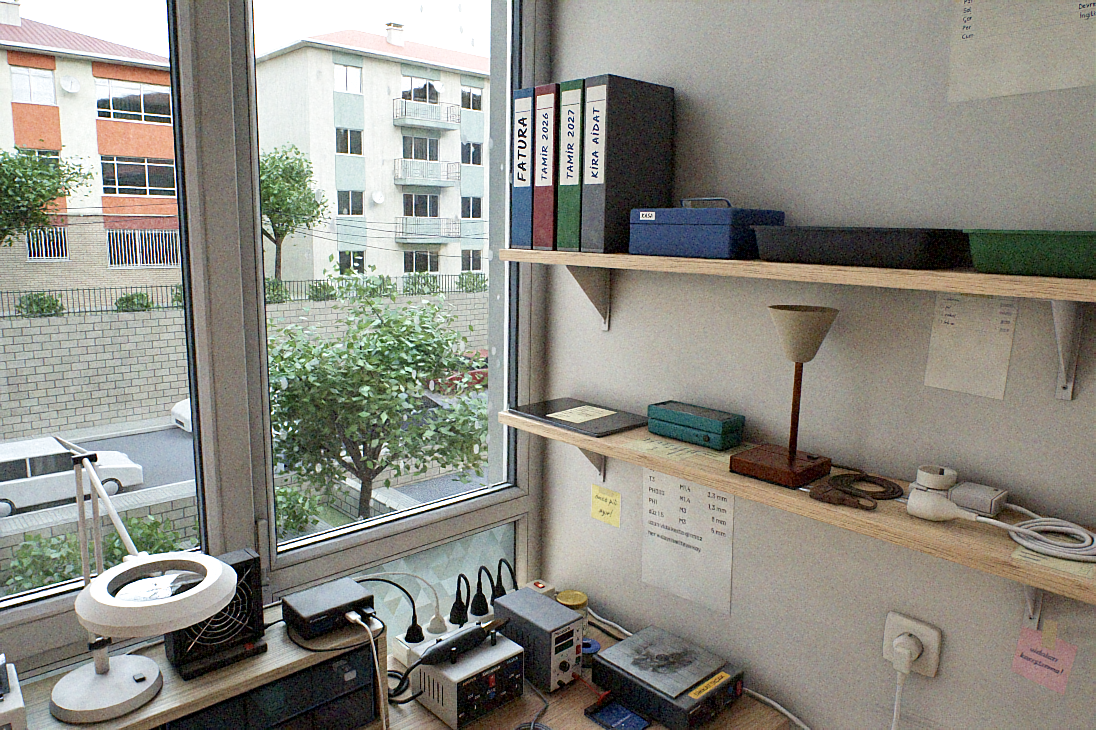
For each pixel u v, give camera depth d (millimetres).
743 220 1111
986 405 1032
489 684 1253
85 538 968
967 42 999
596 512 1610
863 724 1213
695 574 1433
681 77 1338
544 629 1313
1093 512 952
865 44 1098
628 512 1543
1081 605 972
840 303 1169
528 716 1268
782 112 1205
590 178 1273
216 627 1122
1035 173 960
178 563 799
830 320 1096
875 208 1114
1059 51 925
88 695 967
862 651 1202
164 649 1116
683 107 1342
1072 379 950
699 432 1277
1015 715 1044
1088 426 946
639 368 1481
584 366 1591
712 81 1293
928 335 1078
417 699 1296
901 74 1066
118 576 760
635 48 1405
